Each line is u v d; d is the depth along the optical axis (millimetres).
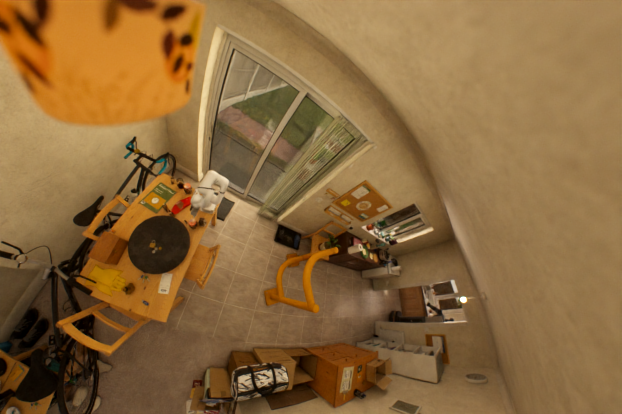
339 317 2075
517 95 58
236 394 487
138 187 867
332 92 818
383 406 583
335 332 1853
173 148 1369
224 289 1370
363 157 1185
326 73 725
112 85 65
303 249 2462
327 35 461
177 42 93
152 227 729
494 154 154
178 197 1002
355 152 1271
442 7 59
